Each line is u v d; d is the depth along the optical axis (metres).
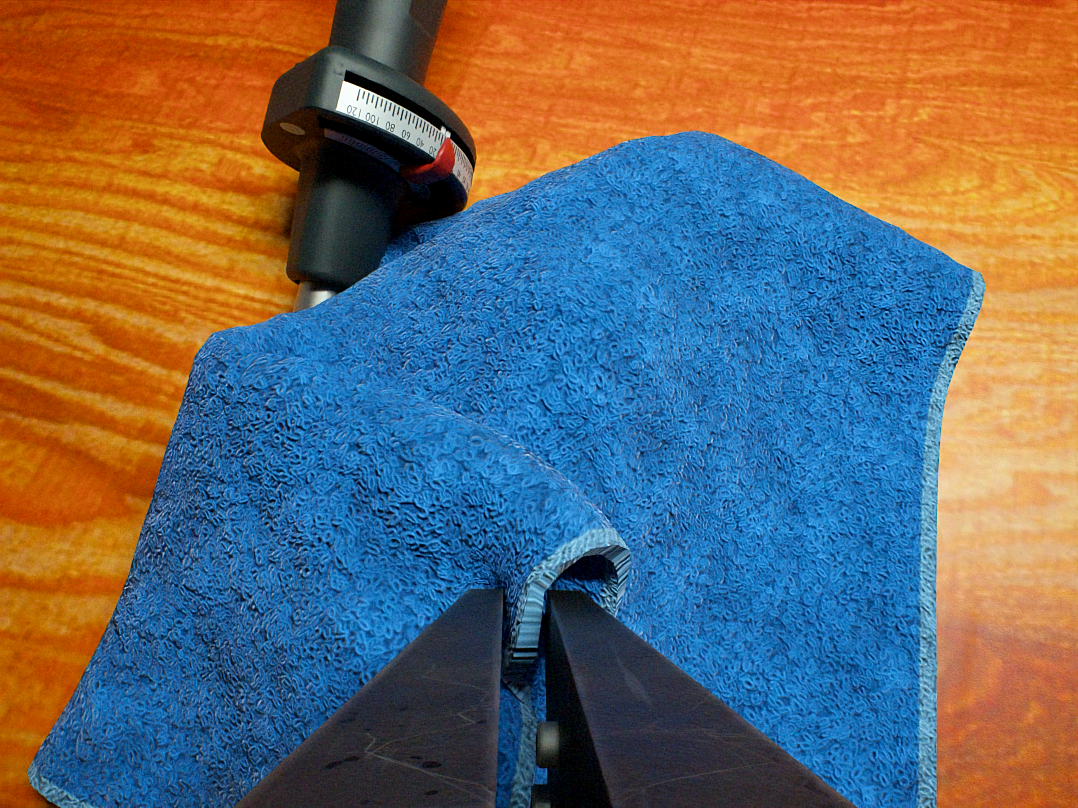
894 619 0.174
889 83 0.243
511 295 0.168
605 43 0.253
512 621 0.130
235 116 0.245
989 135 0.233
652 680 0.083
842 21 0.254
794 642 0.173
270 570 0.146
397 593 0.137
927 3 0.256
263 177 0.235
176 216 0.230
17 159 0.240
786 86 0.243
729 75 0.246
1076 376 0.201
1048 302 0.210
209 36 0.259
